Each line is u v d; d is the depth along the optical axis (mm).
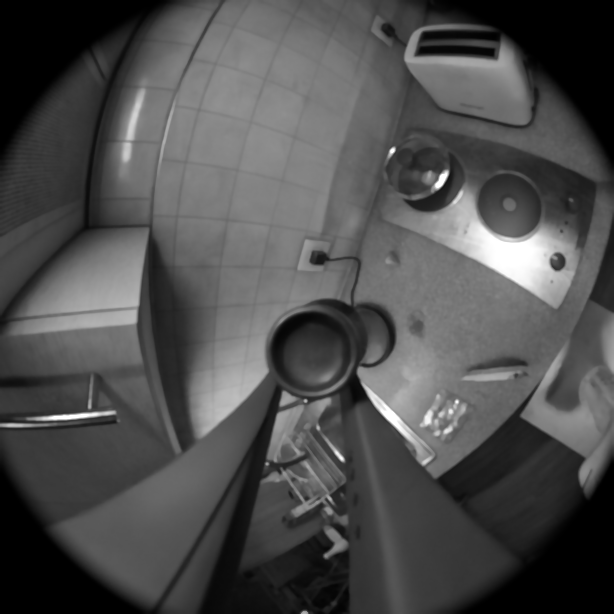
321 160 433
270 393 65
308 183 451
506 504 707
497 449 884
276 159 382
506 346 339
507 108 185
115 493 186
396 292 559
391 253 556
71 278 129
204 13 112
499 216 315
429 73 226
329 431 871
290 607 1779
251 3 126
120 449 159
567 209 188
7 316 62
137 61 129
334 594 2155
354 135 432
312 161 424
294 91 305
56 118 60
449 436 433
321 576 1293
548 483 509
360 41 262
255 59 228
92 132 161
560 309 238
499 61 99
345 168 476
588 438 184
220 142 307
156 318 415
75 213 191
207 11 111
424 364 503
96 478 153
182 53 161
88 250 183
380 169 533
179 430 633
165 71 171
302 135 376
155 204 305
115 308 124
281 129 347
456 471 1092
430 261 473
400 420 556
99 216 251
